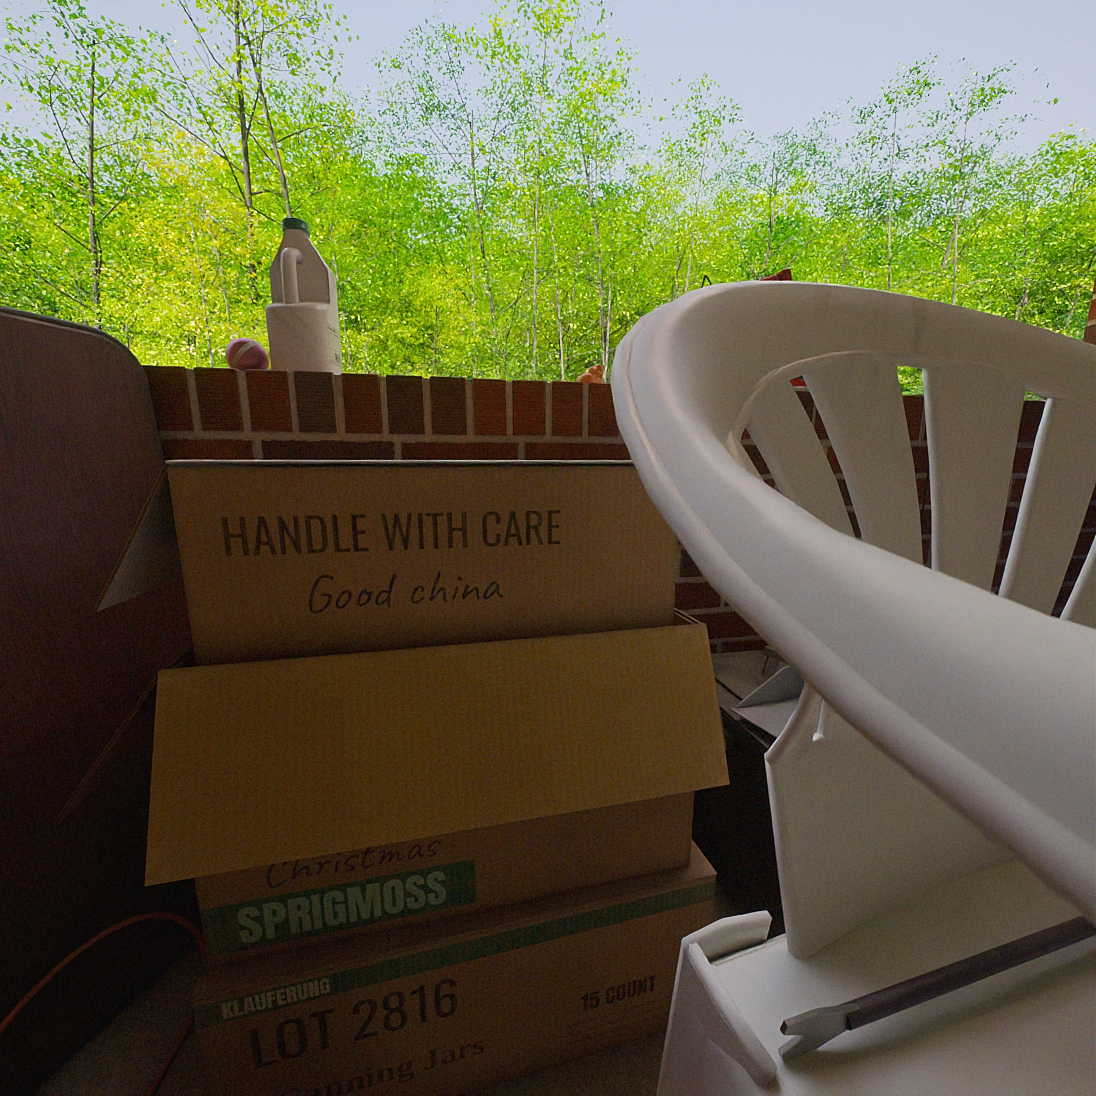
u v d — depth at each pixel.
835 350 0.324
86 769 0.616
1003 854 0.363
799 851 0.300
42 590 0.582
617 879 0.575
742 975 0.282
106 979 0.627
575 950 0.558
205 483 0.422
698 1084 0.280
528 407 0.851
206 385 0.735
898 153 21.174
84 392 0.628
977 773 0.071
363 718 0.439
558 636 0.495
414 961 0.506
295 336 0.781
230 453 0.759
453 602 0.489
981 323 0.384
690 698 0.511
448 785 0.444
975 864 0.355
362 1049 0.510
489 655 0.475
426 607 0.484
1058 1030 0.261
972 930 0.313
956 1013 0.267
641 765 0.486
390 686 0.450
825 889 0.305
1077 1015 0.268
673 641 0.521
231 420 0.751
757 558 0.117
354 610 0.469
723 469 0.146
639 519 0.517
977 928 0.314
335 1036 0.499
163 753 0.401
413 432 0.815
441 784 0.443
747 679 0.833
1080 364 0.385
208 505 0.425
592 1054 0.595
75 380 0.620
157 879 0.383
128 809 0.657
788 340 0.306
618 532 0.514
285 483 0.435
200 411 0.740
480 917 0.530
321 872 0.486
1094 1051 0.252
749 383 0.276
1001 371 0.368
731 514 0.129
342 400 0.783
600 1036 0.591
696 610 1.007
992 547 0.357
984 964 0.274
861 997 0.256
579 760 0.474
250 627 0.451
